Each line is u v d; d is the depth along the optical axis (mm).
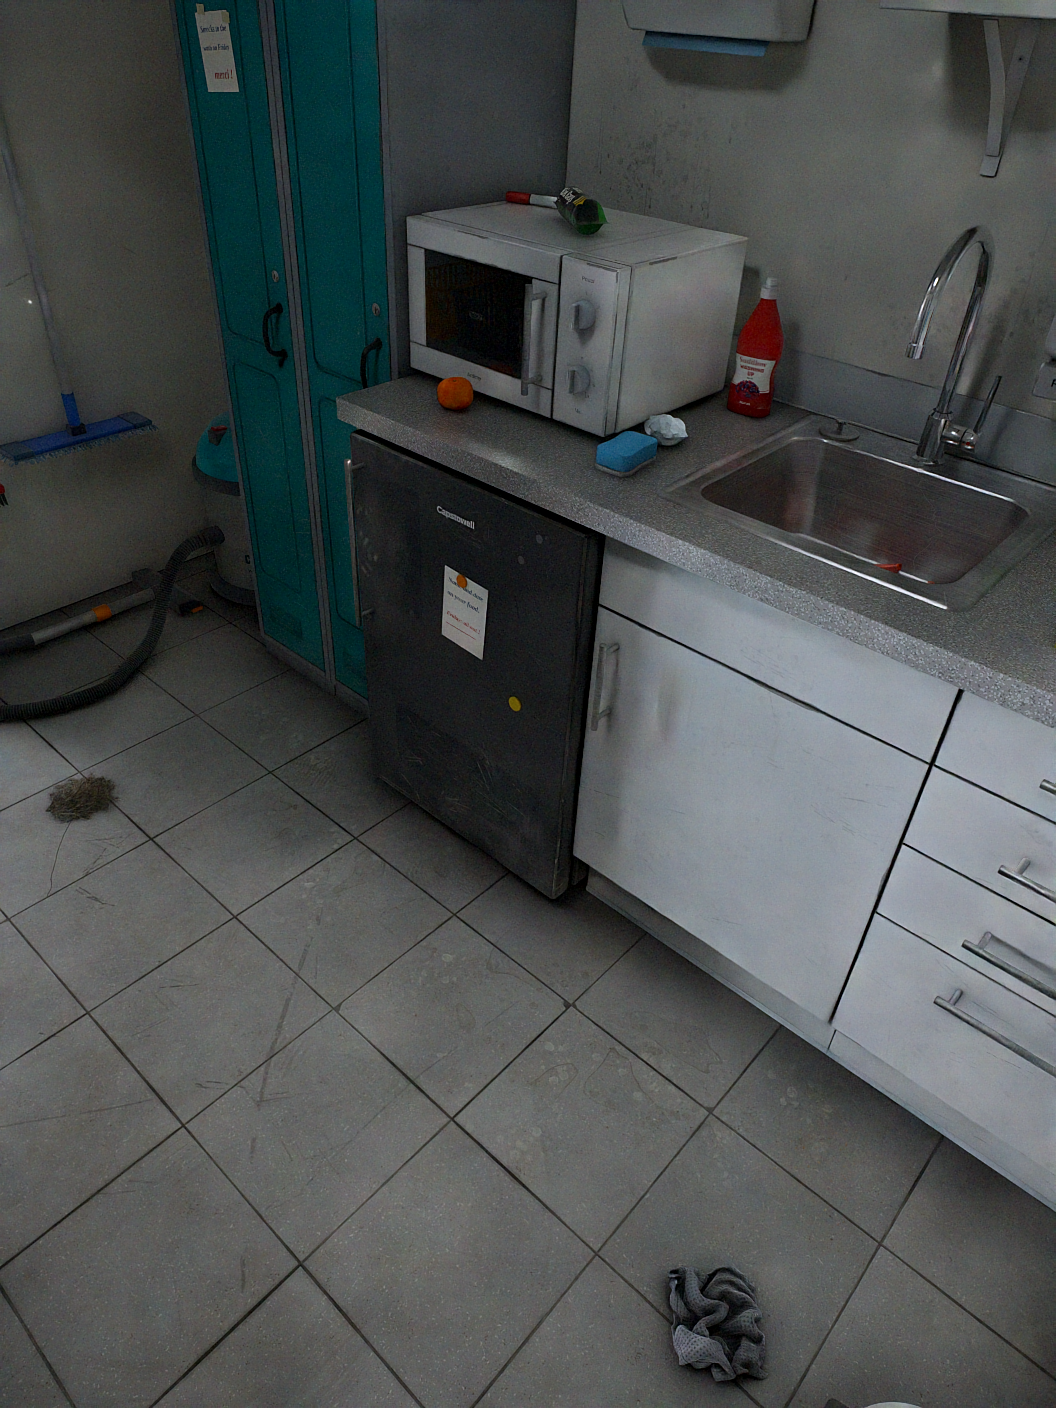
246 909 1905
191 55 1779
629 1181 1506
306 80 1611
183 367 2709
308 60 1589
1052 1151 1370
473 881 1991
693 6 1462
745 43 1474
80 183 2307
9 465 2375
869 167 1501
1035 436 1498
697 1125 1585
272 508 2270
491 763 1838
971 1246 1450
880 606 1183
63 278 2371
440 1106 1591
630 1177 1511
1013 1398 1294
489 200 1753
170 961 1798
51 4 2109
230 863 2000
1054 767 1124
